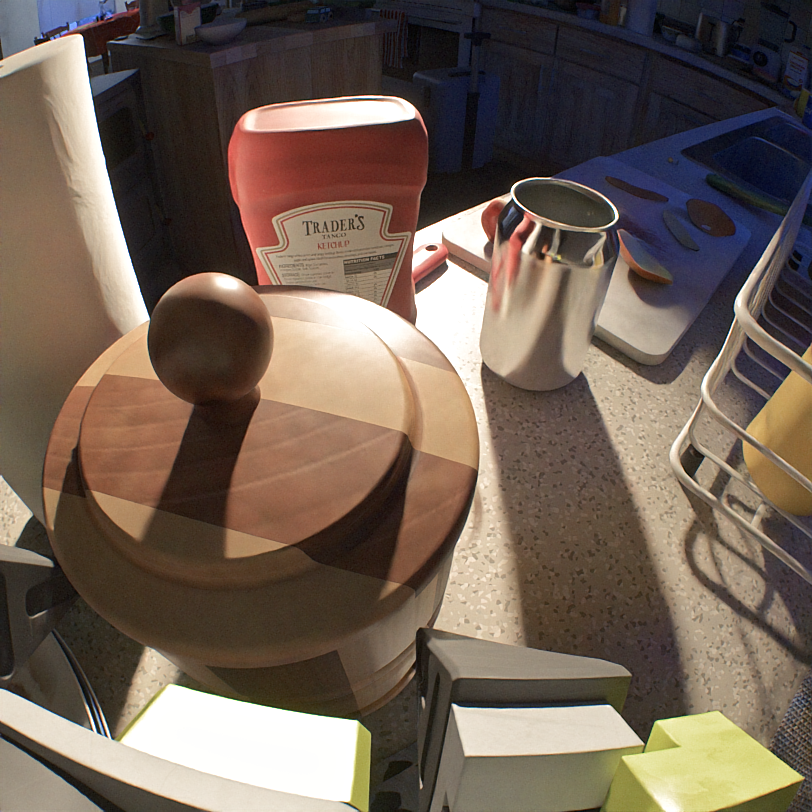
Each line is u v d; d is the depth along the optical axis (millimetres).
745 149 786
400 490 113
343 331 135
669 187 525
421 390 132
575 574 246
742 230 477
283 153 188
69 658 175
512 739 54
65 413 124
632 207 478
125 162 1355
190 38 1140
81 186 134
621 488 280
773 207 516
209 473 104
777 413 238
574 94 2025
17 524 242
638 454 295
